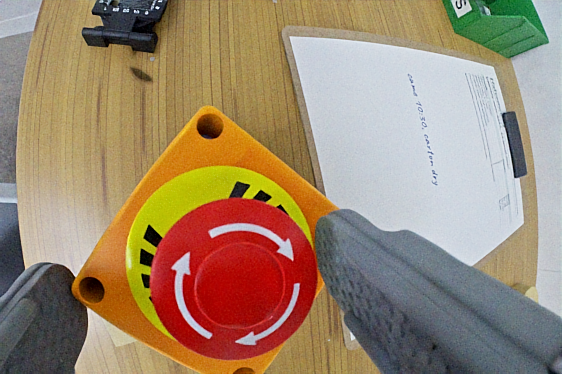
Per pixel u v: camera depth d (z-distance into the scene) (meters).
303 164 0.161
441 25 0.232
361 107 0.176
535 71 0.271
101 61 0.123
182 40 0.140
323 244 0.080
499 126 0.251
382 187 0.177
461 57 0.234
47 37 0.110
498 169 0.241
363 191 0.171
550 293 0.267
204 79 0.144
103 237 0.068
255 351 0.056
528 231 0.276
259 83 0.155
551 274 0.269
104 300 0.066
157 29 0.135
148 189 0.073
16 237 0.447
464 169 0.214
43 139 0.110
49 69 0.112
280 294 0.058
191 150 0.078
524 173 0.252
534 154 0.297
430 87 0.206
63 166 0.114
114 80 0.126
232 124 0.083
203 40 0.145
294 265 0.060
